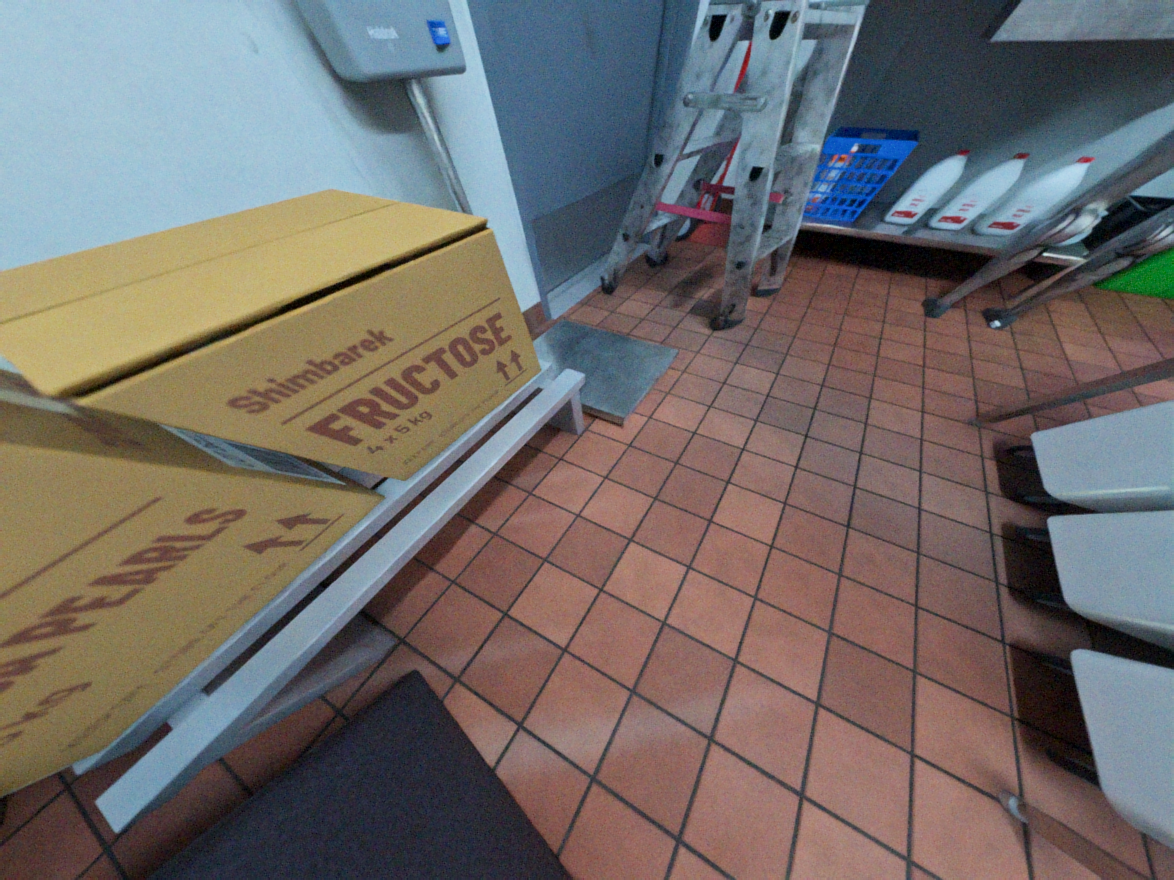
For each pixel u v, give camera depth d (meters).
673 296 1.239
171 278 0.221
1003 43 0.947
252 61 0.326
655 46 0.912
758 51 0.533
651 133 1.123
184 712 0.308
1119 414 0.573
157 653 0.263
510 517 0.675
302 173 0.403
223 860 0.229
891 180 1.318
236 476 0.242
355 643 0.486
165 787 0.256
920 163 1.239
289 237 0.265
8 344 0.173
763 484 0.713
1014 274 1.306
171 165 0.321
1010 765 0.434
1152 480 0.489
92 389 0.181
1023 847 0.391
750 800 0.418
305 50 0.350
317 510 0.327
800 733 0.458
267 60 0.333
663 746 0.452
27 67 0.244
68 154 0.275
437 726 0.440
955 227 1.142
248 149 0.356
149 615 0.241
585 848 0.396
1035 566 0.595
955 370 0.942
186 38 0.290
